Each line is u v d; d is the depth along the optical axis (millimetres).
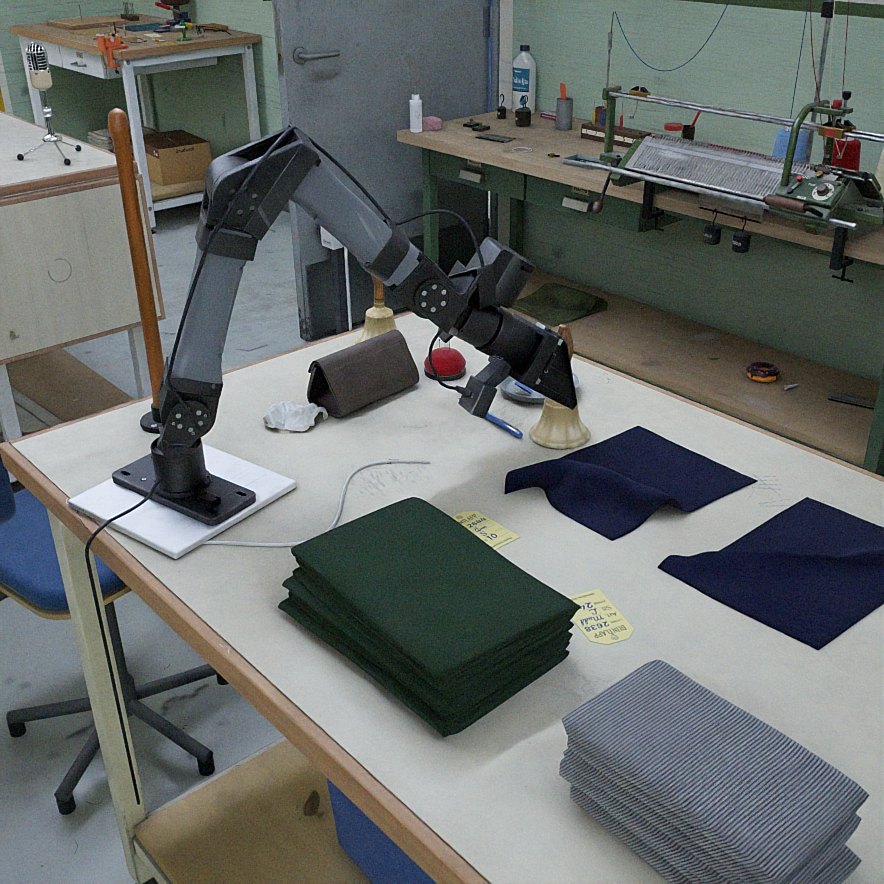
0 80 5832
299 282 3891
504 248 1275
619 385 1583
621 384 1586
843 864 790
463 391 1359
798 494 1302
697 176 2663
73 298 2754
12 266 2625
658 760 804
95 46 4938
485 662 951
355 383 1507
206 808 1798
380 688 1005
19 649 2441
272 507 1294
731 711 850
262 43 5231
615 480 1268
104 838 1959
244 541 1229
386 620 984
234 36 5153
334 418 1502
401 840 876
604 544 1213
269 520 1268
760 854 728
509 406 1527
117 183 2733
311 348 1723
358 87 3738
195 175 5462
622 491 1262
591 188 3111
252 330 4117
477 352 1699
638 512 1256
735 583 1139
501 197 4294
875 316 3218
